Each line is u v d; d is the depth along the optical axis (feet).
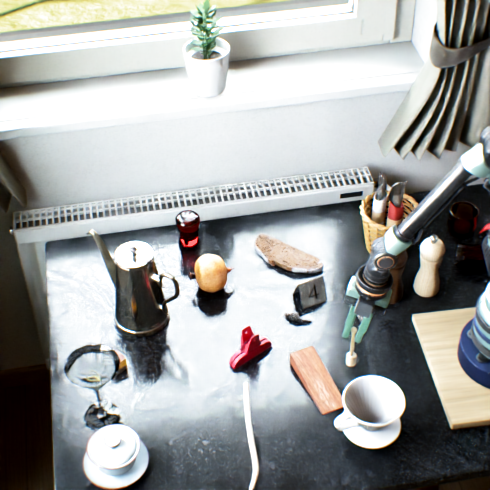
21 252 8.000
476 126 7.993
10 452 8.984
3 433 9.146
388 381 5.947
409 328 6.734
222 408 6.273
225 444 6.065
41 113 7.537
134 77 7.873
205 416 6.230
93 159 7.880
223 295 7.025
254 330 6.765
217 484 5.852
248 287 7.078
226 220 7.632
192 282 7.133
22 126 7.416
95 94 7.708
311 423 6.164
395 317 6.815
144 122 7.560
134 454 5.798
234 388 6.391
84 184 8.040
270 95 7.624
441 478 5.839
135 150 7.889
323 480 5.849
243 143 8.025
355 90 7.683
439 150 8.024
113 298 7.037
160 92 7.701
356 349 6.608
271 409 6.255
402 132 7.798
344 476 5.866
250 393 6.357
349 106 7.947
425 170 8.570
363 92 7.710
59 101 7.651
